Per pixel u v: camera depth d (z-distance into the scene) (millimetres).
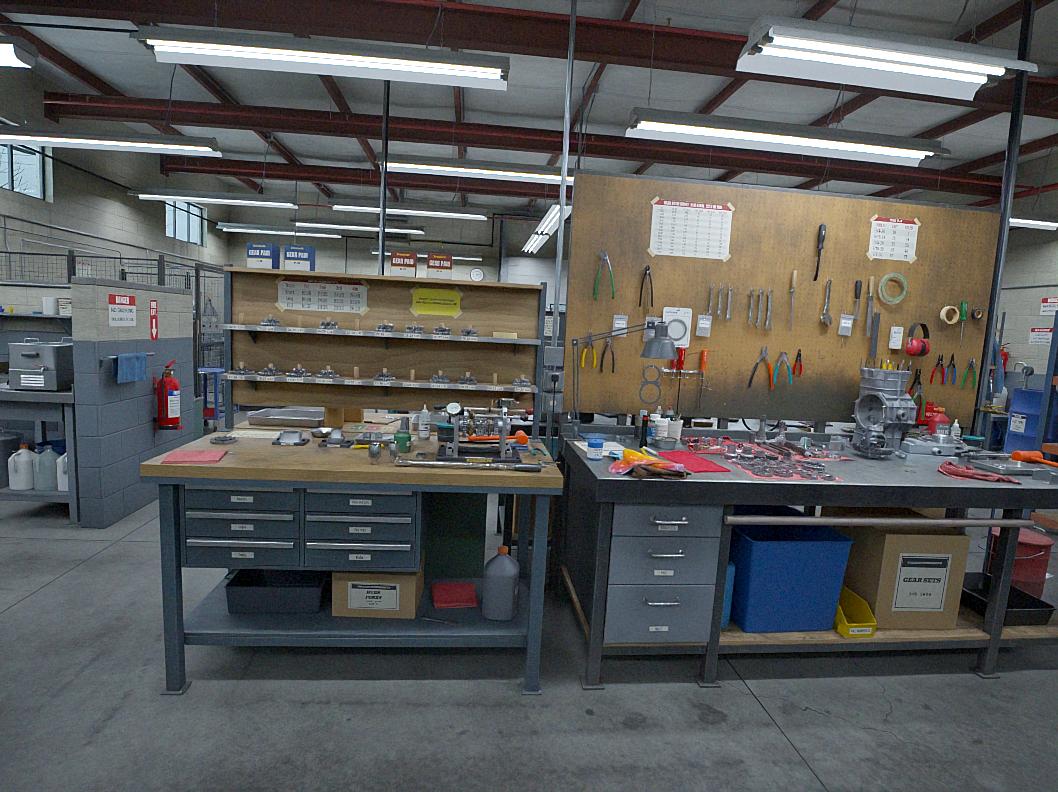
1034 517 4609
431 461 2111
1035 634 2461
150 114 7102
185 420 4636
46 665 2191
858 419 3016
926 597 2458
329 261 12780
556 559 3092
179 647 2082
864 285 3060
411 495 2102
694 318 2992
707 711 2163
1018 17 4288
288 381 2482
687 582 2241
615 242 2903
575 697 2212
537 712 2112
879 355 3119
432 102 7112
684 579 2239
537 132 7587
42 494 3608
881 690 2339
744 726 2086
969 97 2638
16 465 3632
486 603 2349
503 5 4842
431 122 7443
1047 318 7567
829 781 1829
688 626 2266
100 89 6851
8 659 2208
